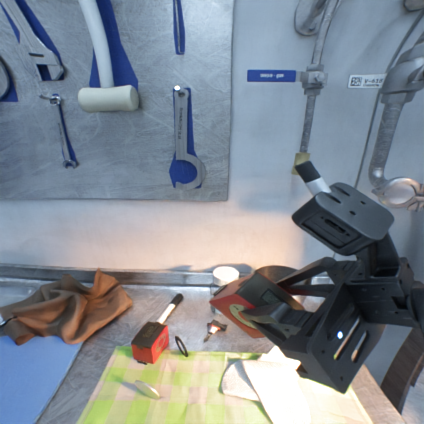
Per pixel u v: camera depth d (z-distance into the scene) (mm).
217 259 676
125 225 636
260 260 669
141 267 707
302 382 440
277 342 205
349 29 408
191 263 689
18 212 635
